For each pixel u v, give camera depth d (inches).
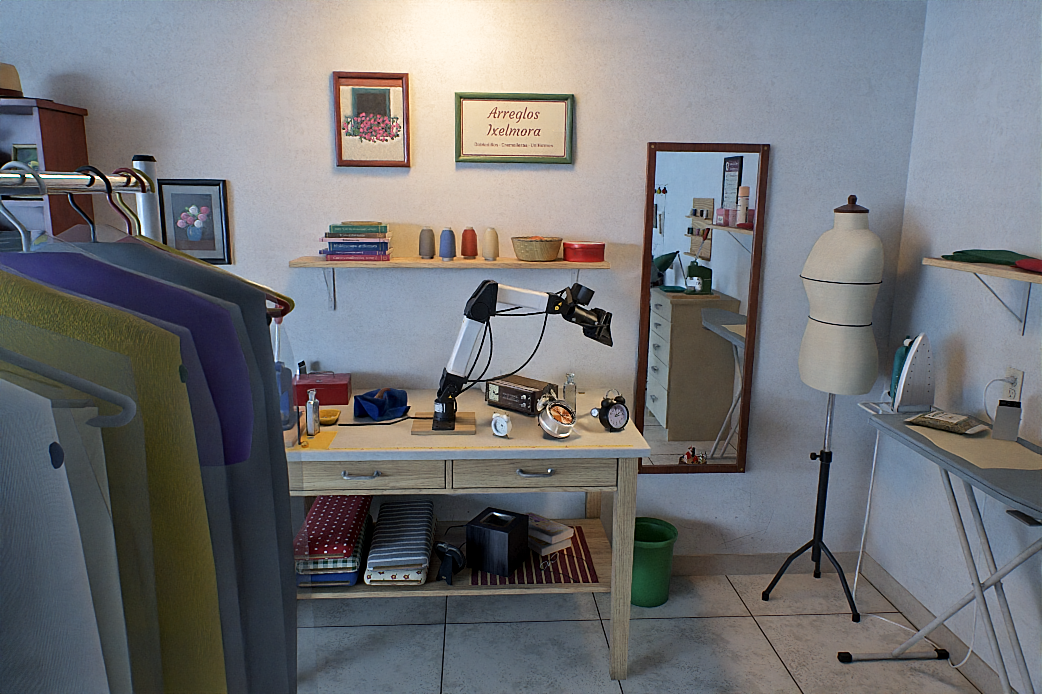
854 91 108.82
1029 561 87.55
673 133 108.43
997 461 78.64
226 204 106.00
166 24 101.30
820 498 112.55
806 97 108.57
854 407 118.86
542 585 96.14
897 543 114.78
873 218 112.83
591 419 99.45
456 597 115.44
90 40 101.11
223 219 106.12
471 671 97.80
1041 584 85.71
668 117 107.93
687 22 105.44
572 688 94.70
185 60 102.36
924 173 107.73
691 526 121.30
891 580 115.73
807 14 106.23
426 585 95.82
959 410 100.09
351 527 98.10
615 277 112.20
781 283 113.99
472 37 104.06
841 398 118.41
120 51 101.62
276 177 106.23
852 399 118.56
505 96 105.12
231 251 107.93
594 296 112.59
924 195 107.74
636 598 113.33
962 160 99.37
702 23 105.59
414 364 112.99
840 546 123.72
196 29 101.66
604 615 111.02
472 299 94.39
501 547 97.36
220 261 107.31
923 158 107.97
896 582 114.36
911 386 95.45
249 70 103.13
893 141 110.66
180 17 101.23
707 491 120.22
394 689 94.13
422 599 114.77
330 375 108.33
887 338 116.85
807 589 118.94
